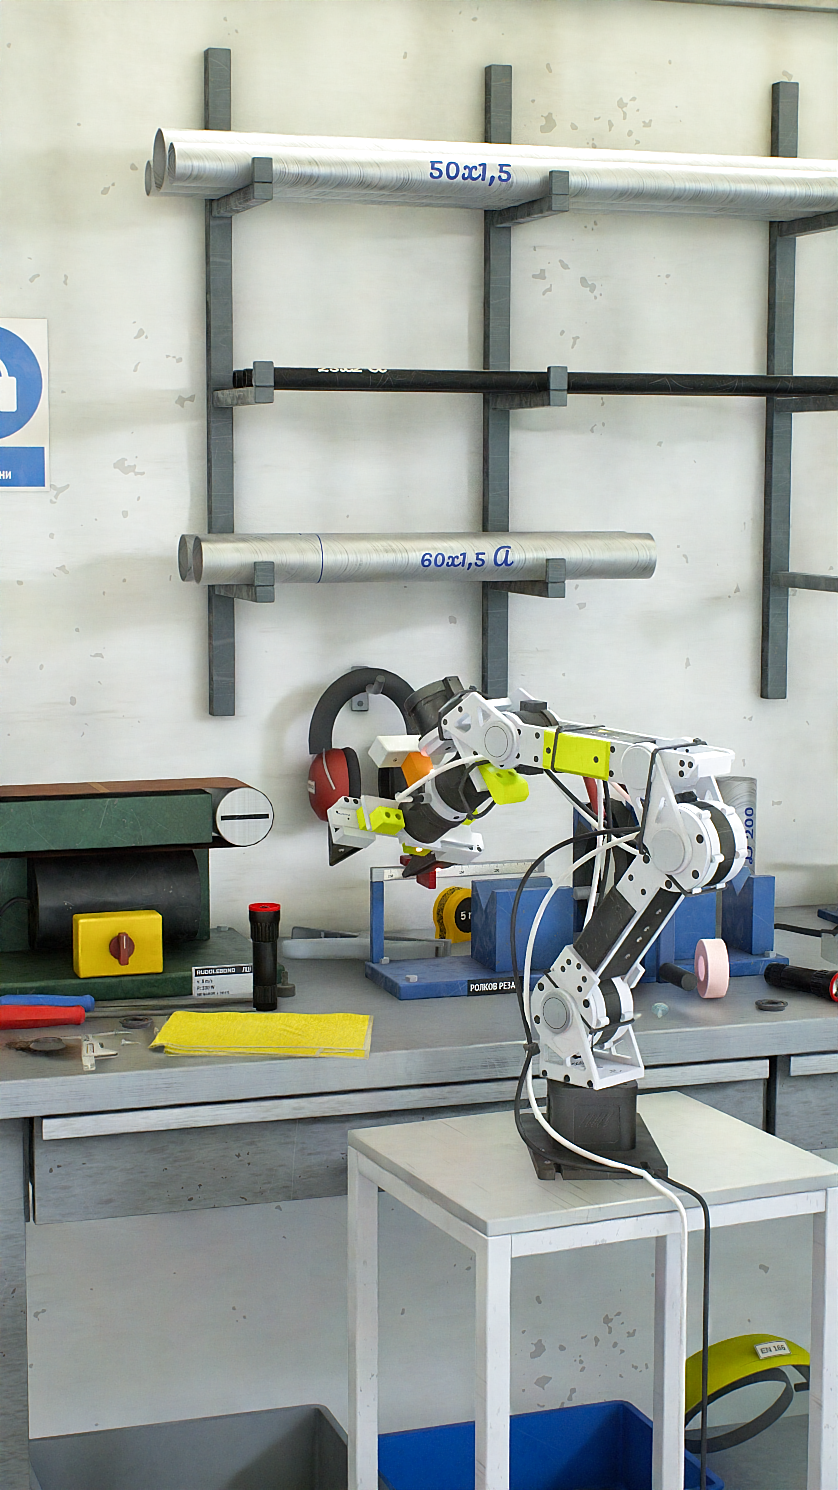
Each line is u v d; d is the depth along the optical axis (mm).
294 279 3141
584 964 2398
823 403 3218
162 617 3135
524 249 3236
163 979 2847
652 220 3290
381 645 3234
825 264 3380
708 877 2300
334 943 3007
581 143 3246
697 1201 2318
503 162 2996
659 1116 2583
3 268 3021
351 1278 2535
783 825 3456
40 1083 2477
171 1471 3034
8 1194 2530
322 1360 3321
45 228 3032
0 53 2991
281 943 3179
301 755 3215
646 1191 2316
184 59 3064
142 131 3057
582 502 3303
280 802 3213
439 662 3263
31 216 3025
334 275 3157
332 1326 3320
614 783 2446
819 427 3405
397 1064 2599
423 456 3223
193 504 3131
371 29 3137
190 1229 3239
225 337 3095
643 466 3326
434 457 3229
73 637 3101
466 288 3217
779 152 3312
